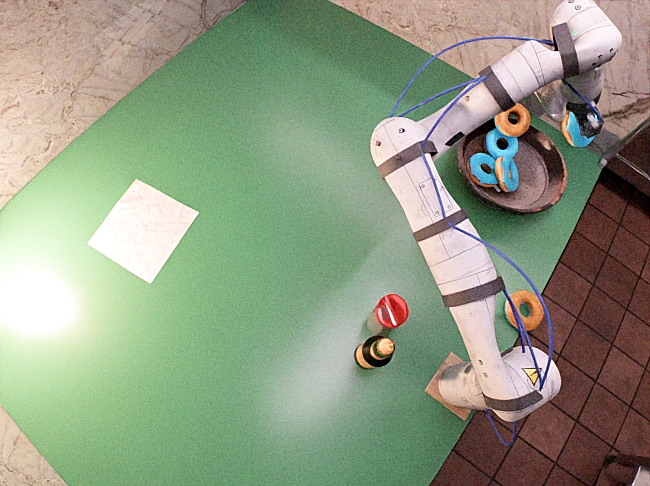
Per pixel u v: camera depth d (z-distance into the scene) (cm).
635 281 176.3
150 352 85.8
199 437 79.4
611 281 176.1
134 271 92.8
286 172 104.4
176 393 82.6
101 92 105.5
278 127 109.9
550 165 98.4
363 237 97.9
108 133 108.2
